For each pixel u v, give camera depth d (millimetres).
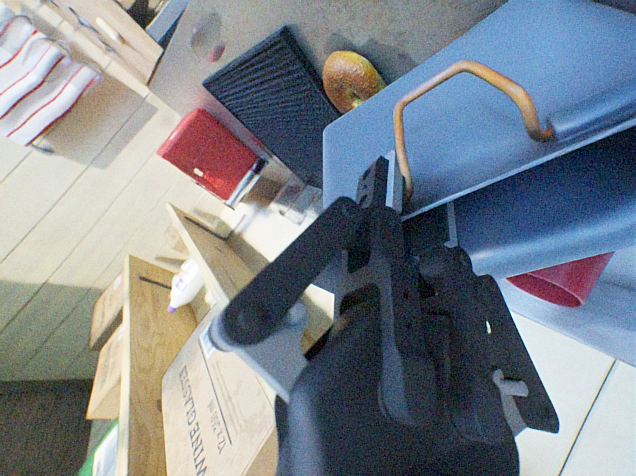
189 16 457
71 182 1173
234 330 58
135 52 835
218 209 1569
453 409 79
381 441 66
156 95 1226
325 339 85
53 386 1381
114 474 560
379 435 66
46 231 1177
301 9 299
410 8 229
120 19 703
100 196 1240
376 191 110
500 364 109
